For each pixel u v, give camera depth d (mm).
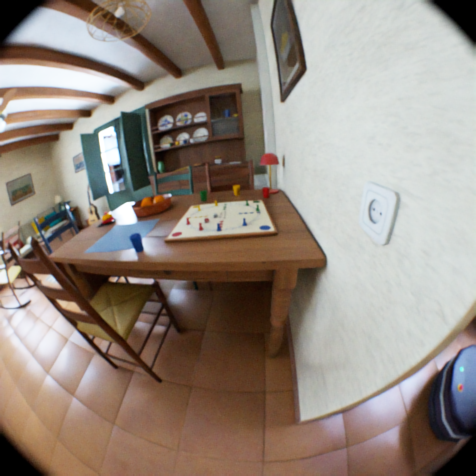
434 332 87
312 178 533
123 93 1949
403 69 72
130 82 1576
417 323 119
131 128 2072
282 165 1080
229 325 1096
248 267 470
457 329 64
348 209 319
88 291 752
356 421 393
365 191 235
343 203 340
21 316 831
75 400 430
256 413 568
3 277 789
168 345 953
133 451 293
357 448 252
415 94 78
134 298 764
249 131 2308
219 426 509
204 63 1737
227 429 495
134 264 505
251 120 2221
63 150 2397
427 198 114
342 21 103
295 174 761
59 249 635
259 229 597
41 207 2399
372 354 195
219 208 841
